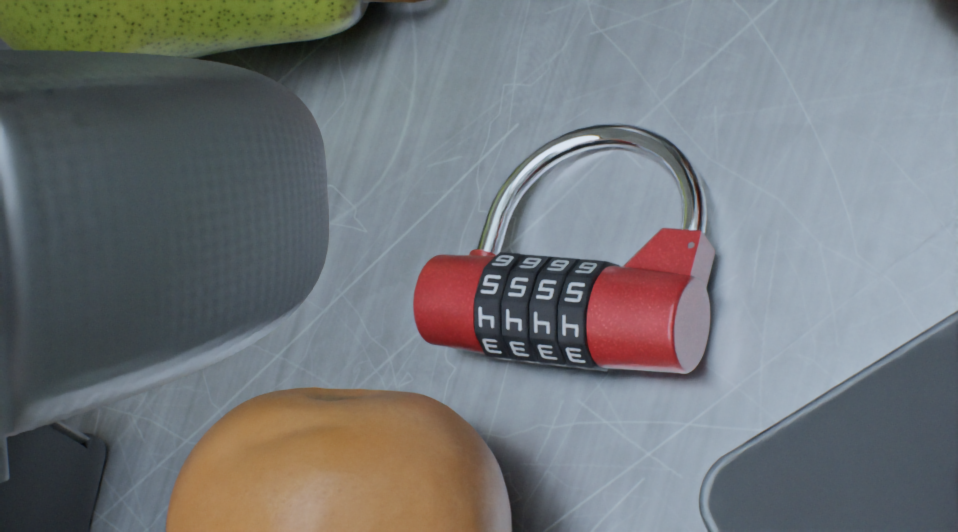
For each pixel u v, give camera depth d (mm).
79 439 464
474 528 377
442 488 374
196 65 134
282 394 396
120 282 123
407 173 452
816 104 409
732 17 423
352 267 452
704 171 417
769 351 401
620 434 411
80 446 462
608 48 435
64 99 121
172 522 386
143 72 128
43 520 453
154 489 463
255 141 132
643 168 424
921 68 400
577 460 415
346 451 371
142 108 125
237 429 384
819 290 399
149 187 124
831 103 407
